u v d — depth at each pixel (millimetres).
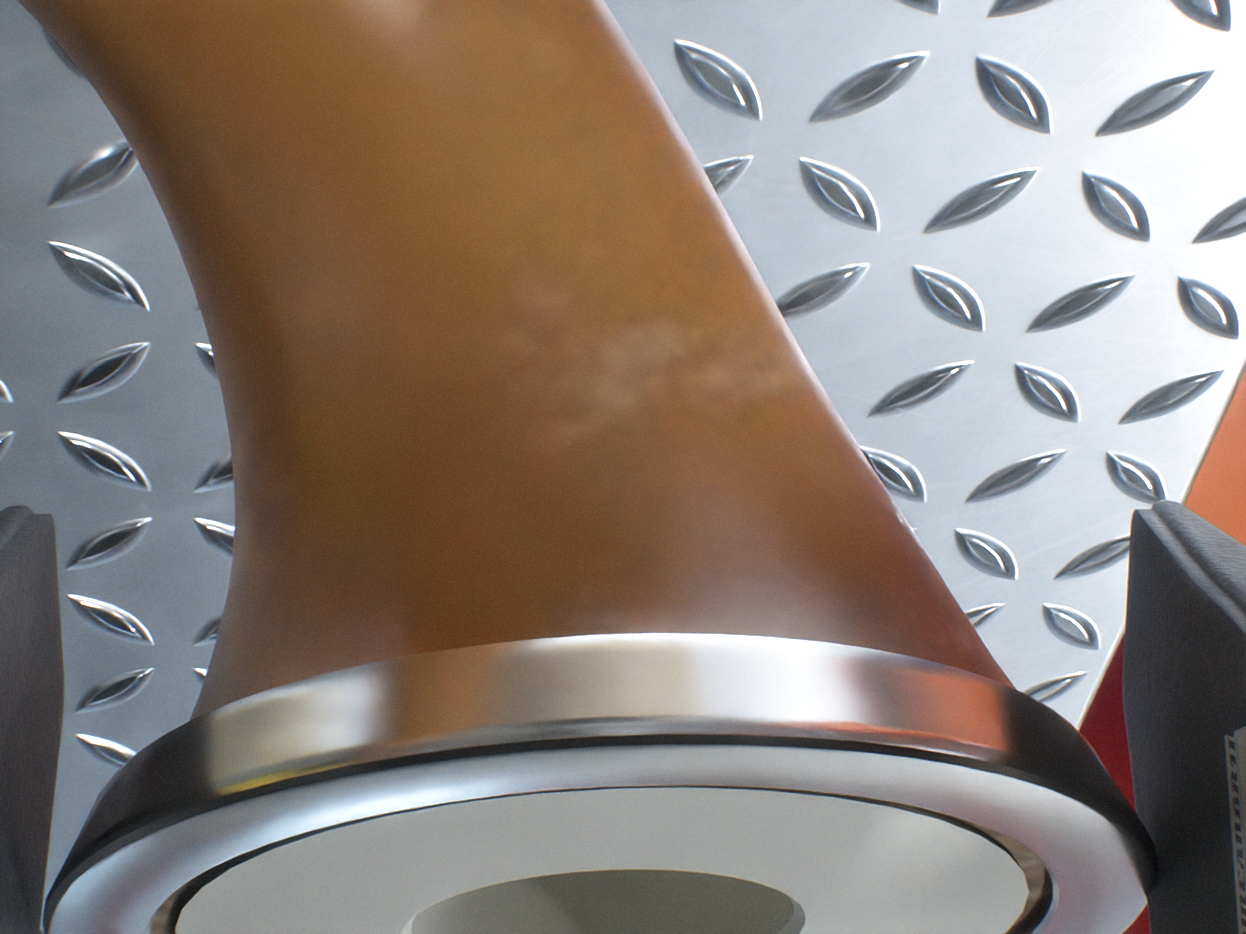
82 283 572
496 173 137
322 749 119
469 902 151
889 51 541
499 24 138
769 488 135
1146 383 632
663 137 145
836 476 139
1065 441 647
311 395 139
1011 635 710
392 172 136
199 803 121
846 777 121
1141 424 644
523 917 153
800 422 140
